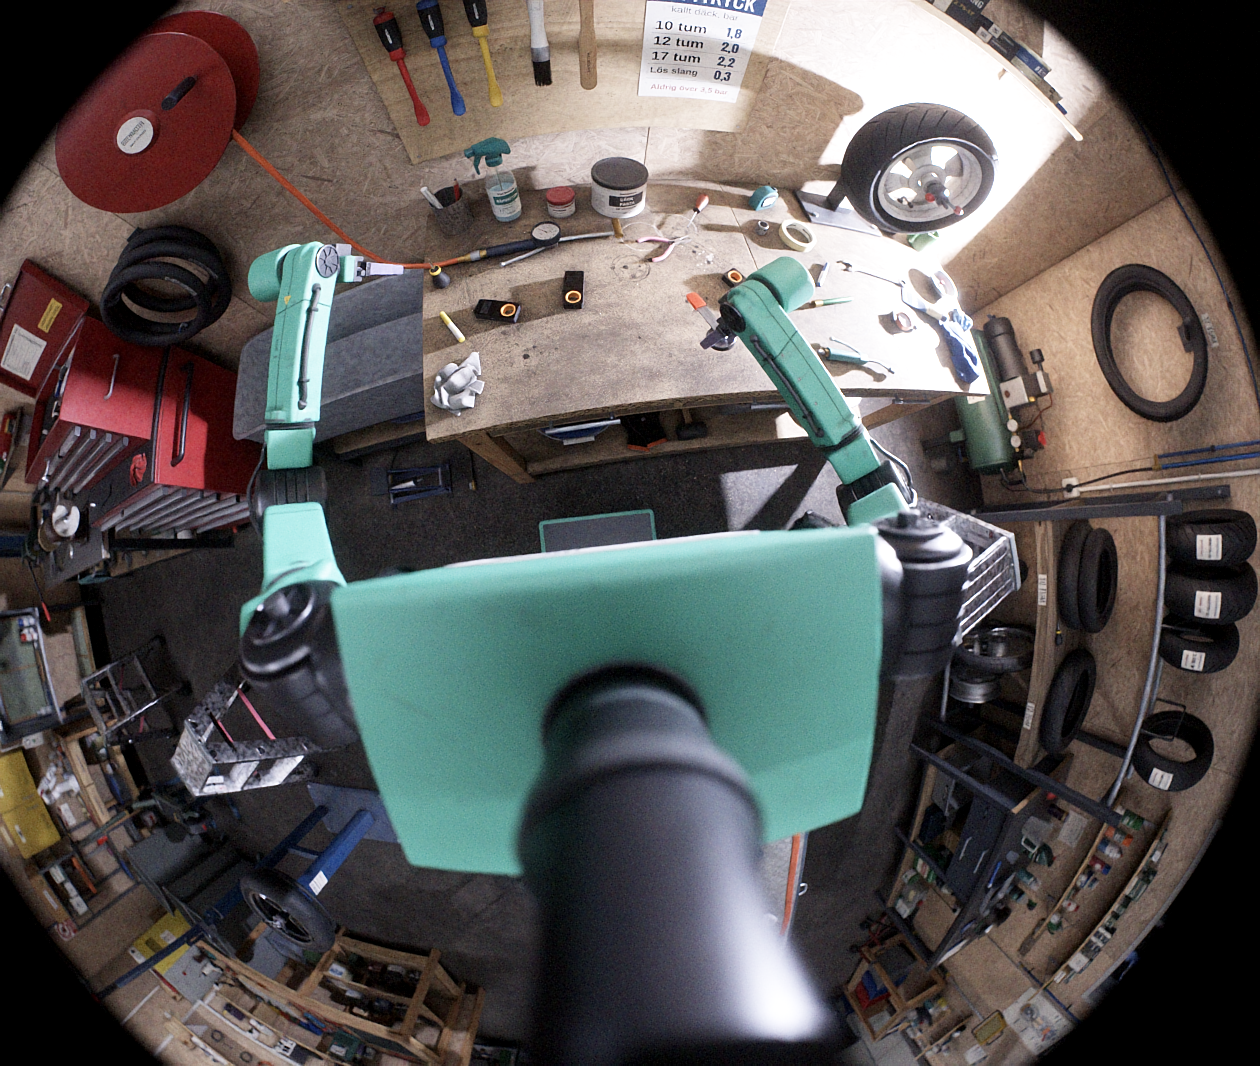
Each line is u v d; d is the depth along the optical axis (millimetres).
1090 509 601
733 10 198
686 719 113
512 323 709
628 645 149
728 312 393
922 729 1596
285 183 340
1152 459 393
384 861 1579
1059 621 797
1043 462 1038
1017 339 996
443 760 148
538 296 709
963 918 719
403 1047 674
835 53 242
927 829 1322
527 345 709
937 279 702
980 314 1172
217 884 1069
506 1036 1576
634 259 710
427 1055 721
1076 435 803
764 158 616
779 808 149
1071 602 718
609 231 710
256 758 1017
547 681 149
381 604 148
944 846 1363
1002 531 863
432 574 188
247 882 684
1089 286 455
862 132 341
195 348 771
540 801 78
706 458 1591
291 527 280
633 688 129
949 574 165
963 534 1049
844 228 707
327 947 697
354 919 1575
